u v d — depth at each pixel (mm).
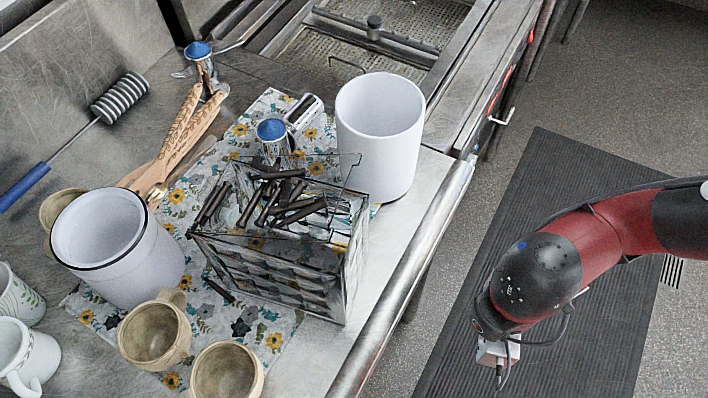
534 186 1854
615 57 2241
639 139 1974
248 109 947
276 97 964
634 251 574
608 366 1485
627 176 1869
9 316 669
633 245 569
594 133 1996
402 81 737
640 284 1629
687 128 2000
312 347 696
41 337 668
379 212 817
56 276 766
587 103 2088
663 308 1586
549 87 2145
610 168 1894
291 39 1223
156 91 987
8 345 680
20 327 629
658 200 519
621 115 2046
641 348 1515
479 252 1709
